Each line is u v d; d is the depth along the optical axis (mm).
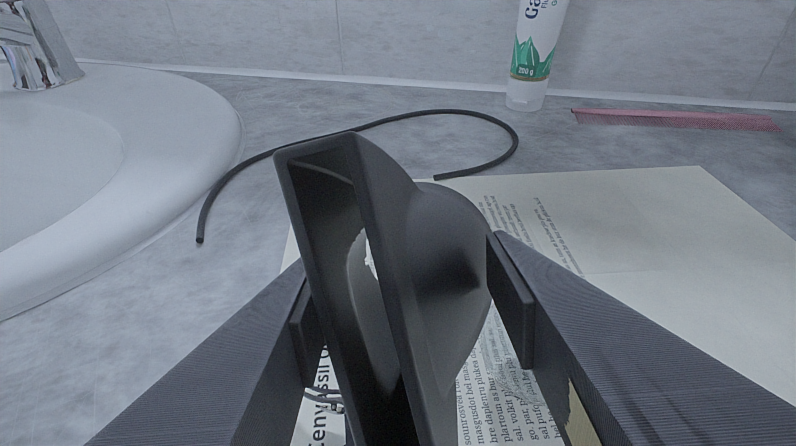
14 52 392
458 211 111
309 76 471
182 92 398
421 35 418
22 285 205
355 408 74
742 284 213
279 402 63
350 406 74
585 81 411
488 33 403
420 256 85
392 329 69
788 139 338
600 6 370
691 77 388
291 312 74
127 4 468
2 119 412
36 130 411
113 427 50
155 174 278
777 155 318
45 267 212
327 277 73
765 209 264
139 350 187
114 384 174
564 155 323
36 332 196
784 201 270
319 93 434
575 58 400
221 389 55
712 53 373
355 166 64
